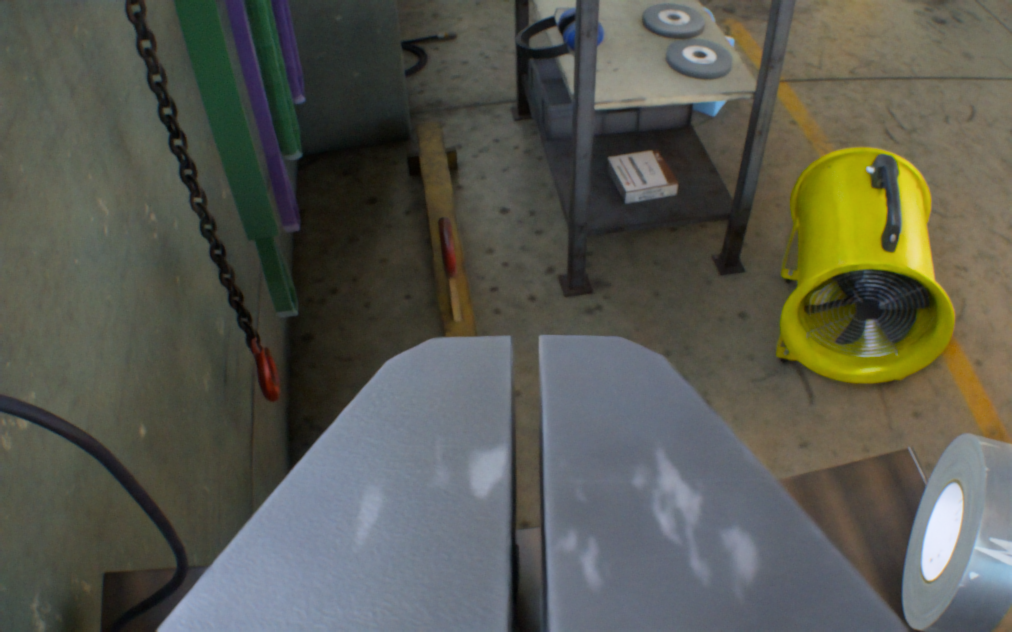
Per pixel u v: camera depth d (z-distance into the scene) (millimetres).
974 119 2489
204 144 1271
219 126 1159
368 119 2276
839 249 1542
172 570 576
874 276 1520
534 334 1868
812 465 1621
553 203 2165
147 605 517
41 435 595
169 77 1087
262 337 1566
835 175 1699
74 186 727
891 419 1689
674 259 2023
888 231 1469
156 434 888
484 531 71
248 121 1651
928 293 1536
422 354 97
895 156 1670
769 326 1875
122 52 885
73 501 634
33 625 507
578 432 84
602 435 83
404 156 2312
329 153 2333
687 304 1923
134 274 887
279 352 1715
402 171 2266
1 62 566
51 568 562
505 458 80
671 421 85
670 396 89
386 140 2346
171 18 1103
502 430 84
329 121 2254
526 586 575
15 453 543
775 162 2287
